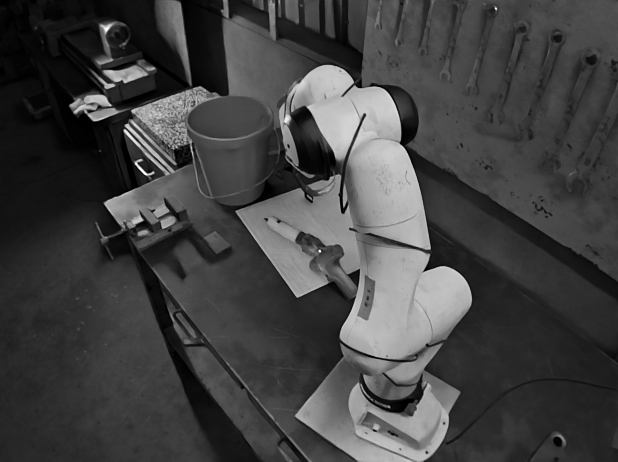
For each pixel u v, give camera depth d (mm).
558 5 883
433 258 1330
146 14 2244
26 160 3039
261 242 1353
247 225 1403
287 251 1330
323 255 1185
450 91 1211
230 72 2152
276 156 1671
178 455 1685
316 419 961
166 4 2020
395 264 661
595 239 1060
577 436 939
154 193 1500
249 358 1075
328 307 1192
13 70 4001
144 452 1683
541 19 927
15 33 3975
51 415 1757
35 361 1934
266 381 1034
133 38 2532
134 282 2299
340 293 1227
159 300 1784
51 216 2631
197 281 1239
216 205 1466
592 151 941
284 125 701
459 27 1097
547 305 1314
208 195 1501
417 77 1276
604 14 817
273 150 1698
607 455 902
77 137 3148
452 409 993
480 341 1127
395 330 676
